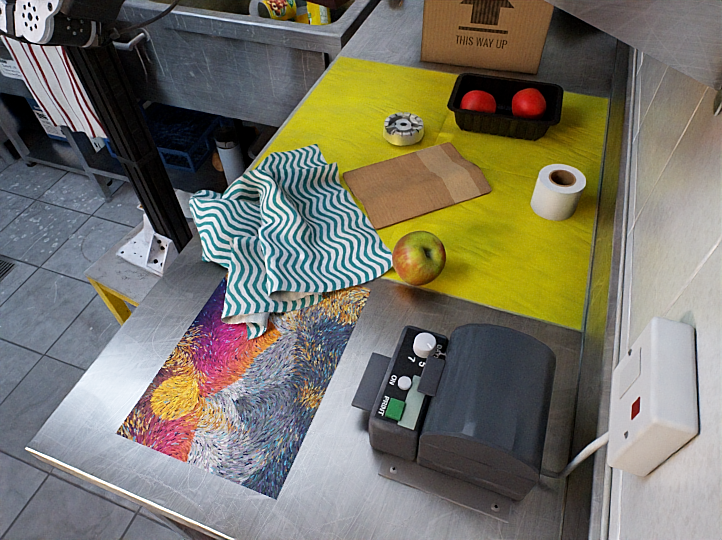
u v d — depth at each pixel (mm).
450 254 746
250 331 670
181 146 2107
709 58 416
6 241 2067
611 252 625
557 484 536
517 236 765
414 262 663
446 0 998
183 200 1481
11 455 1496
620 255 617
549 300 687
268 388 618
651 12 407
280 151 919
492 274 719
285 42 1265
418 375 539
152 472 558
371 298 701
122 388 626
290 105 1414
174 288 724
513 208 804
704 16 397
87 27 659
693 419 315
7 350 1730
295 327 674
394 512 524
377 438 531
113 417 601
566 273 716
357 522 519
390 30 1209
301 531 515
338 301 699
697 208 420
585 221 780
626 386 378
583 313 672
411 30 1205
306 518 523
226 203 760
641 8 408
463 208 808
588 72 1058
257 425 588
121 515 1378
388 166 870
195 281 731
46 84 1577
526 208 803
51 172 2347
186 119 2214
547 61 1092
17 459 1488
